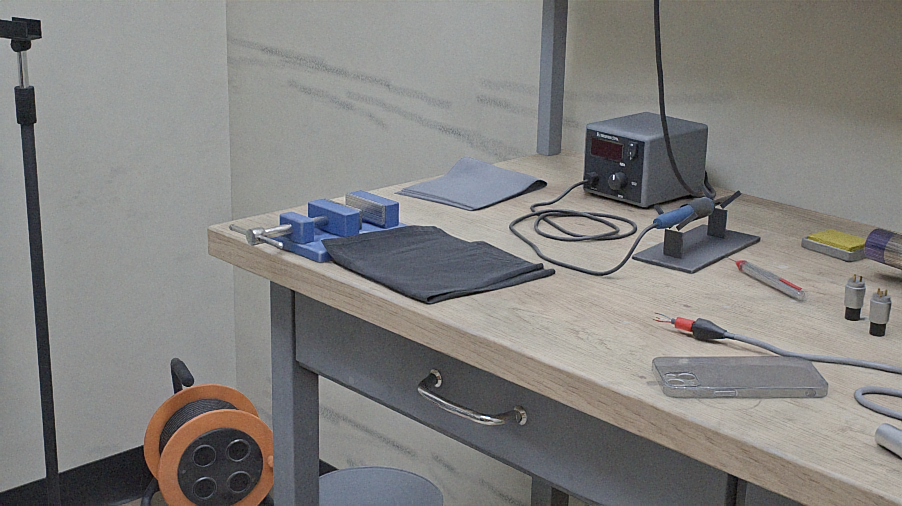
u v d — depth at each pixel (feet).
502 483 7.908
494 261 5.159
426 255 5.208
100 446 9.121
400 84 7.878
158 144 8.878
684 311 4.729
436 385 4.968
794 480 3.685
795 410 3.967
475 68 7.408
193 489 8.698
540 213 5.759
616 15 6.635
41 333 7.871
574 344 4.416
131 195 8.829
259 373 9.543
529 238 5.491
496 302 4.775
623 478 4.398
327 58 8.317
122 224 8.834
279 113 8.782
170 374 9.374
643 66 6.576
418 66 7.737
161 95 8.807
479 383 4.814
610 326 4.577
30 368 8.623
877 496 3.507
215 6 8.929
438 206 5.902
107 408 9.088
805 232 5.649
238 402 9.163
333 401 8.966
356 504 7.923
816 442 3.769
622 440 4.368
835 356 4.368
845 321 4.670
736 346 4.430
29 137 7.529
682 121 6.112
